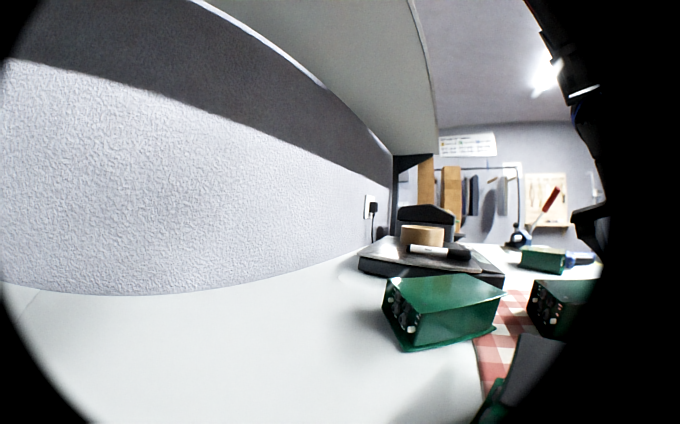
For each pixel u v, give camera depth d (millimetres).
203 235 205
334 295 219
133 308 104
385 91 362
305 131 353
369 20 191
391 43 224
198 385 57
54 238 70
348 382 74
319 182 384
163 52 154
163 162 171
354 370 85
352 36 230
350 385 71
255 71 262
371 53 259
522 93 786
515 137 1228
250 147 260
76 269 84
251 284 231
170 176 177
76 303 63
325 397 62
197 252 197
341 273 307
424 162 762
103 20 82
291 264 319
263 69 274
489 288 100
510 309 89
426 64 243
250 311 163
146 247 151
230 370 78
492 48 623
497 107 1182
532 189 1009
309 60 306
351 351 108
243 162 251
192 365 72
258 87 268
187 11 163
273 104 292
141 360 56
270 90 287
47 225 65
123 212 135
